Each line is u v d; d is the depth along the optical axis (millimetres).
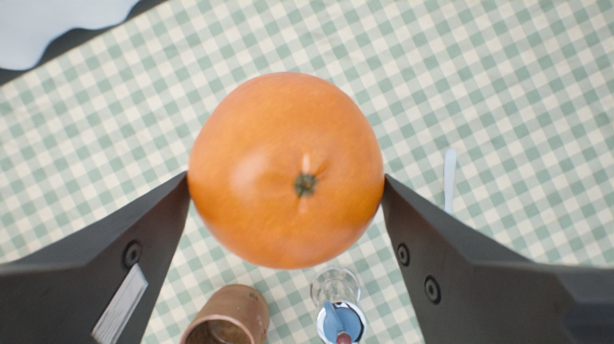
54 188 409
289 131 95
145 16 402
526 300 62
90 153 407
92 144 407
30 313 57
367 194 106
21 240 411
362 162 103
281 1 400
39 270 58
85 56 404
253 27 401
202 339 375
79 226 410
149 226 94
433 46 399
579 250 403
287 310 409
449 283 85
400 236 111
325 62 401
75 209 409
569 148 400
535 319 59
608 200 401
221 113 104
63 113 406
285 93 99
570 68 398
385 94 401
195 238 408
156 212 97
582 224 402
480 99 400
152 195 101
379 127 402
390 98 401
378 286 407
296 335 410
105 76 405
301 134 96
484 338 74
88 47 404
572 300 52
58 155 408
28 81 406
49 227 410
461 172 403
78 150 407
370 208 110
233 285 399
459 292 82
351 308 312
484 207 403
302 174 97
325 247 107
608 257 403
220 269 409
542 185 402
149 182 407
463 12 398
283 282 408
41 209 410
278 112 96
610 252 403
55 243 76
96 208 409
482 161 402
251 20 401
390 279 407
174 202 108
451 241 84
